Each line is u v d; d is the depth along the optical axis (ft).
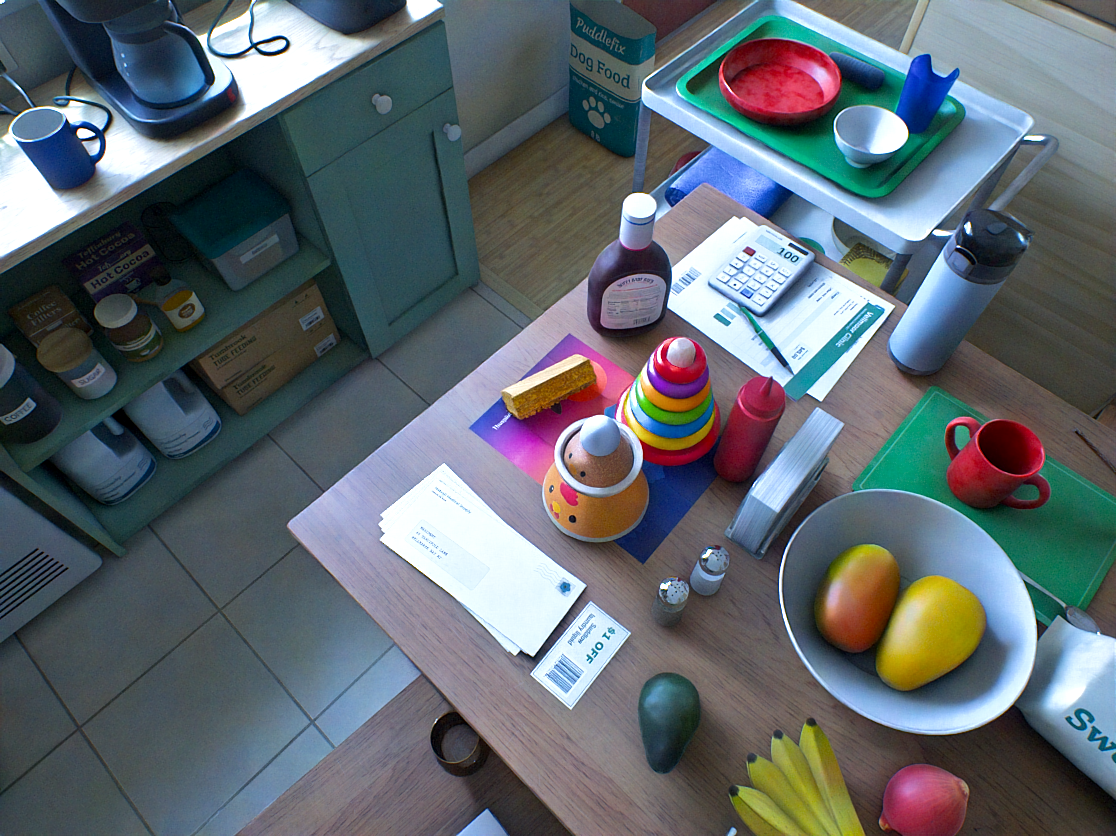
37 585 5.268
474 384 3.568
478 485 3.304
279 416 6.129
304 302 5.865
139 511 5.713
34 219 3.888
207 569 5.688
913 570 3.041
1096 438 3.412
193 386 5.804
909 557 3.051
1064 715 2.548
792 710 2.832
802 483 2.942
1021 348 5.788
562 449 2.962
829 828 2.513
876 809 2.665
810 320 3.739
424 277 6.358
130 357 4.964
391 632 2.983
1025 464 3.110
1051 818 2.650
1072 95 4.460
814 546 3.013
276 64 4.522
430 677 2.896
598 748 2.768
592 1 7.275
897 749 2.763
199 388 6.267
